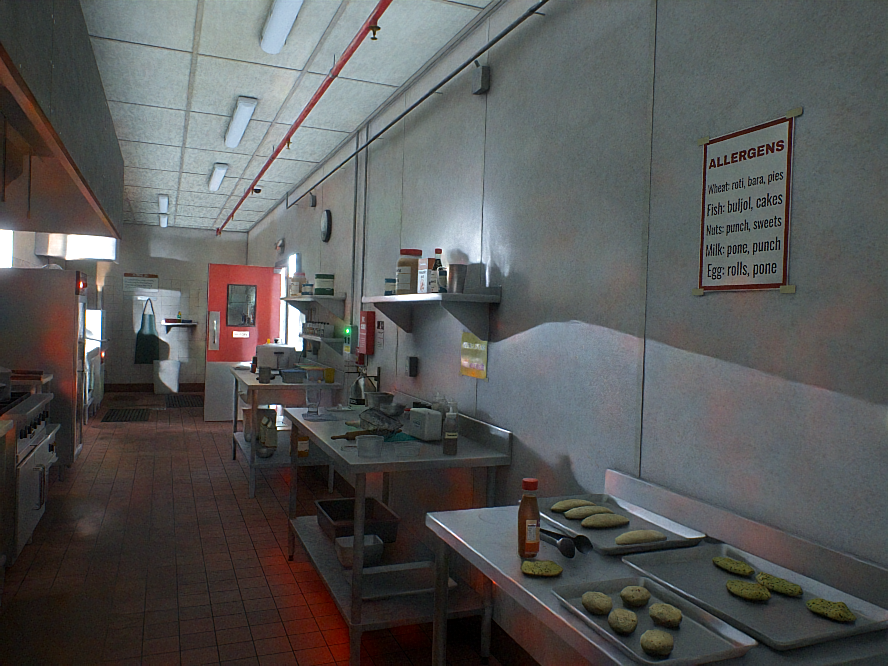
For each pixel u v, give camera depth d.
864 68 1.488
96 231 5.354
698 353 1.925
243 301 12.160
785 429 1.650
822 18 1.587
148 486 5.701
